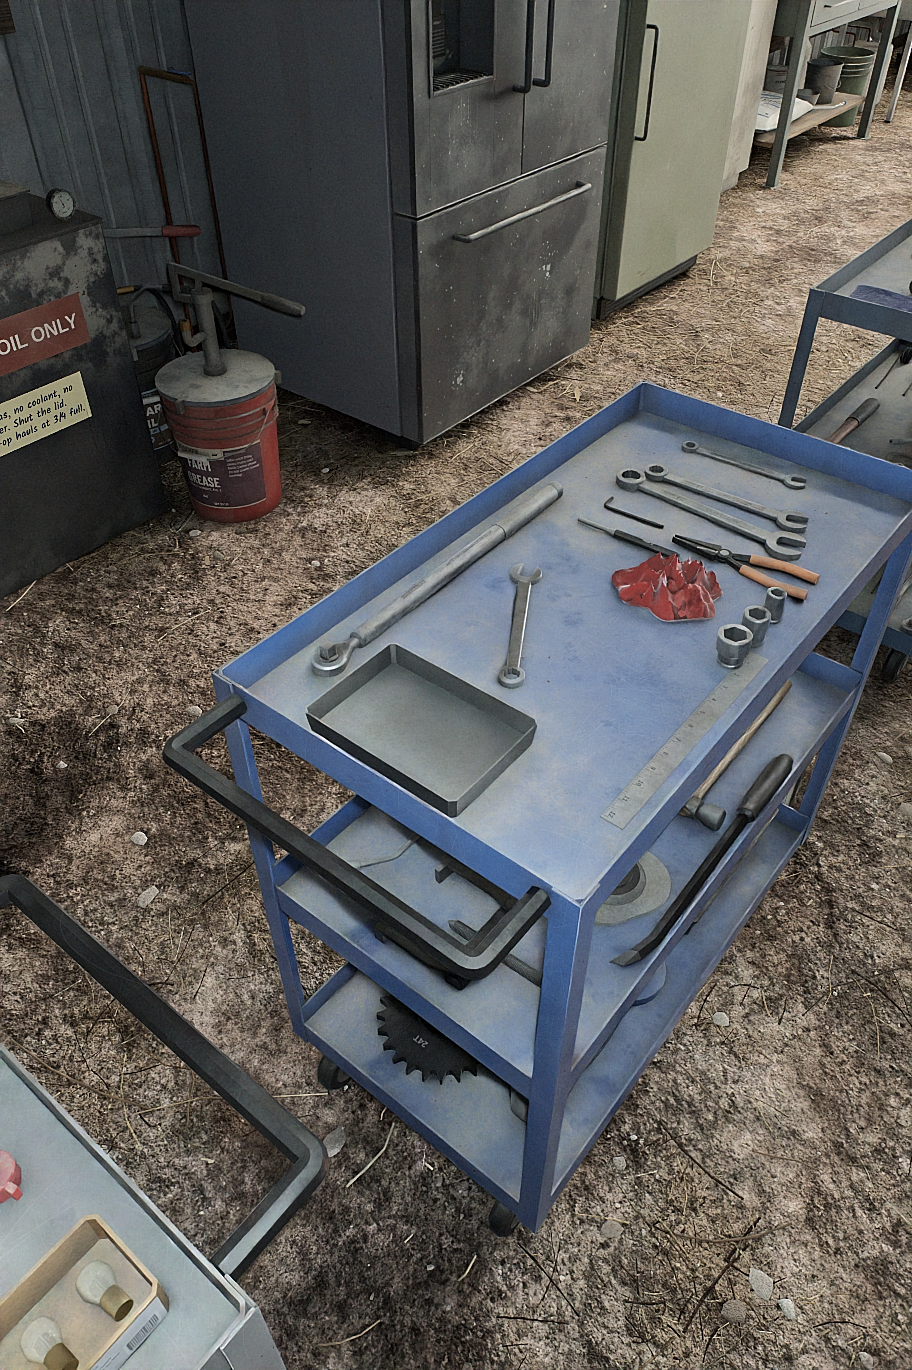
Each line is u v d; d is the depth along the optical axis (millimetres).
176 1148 1527
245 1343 628
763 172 5256
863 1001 1709
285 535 2755
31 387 2356
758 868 1755
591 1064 1489
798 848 1952
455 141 2543
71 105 2908
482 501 1292
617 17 2849
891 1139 1536
